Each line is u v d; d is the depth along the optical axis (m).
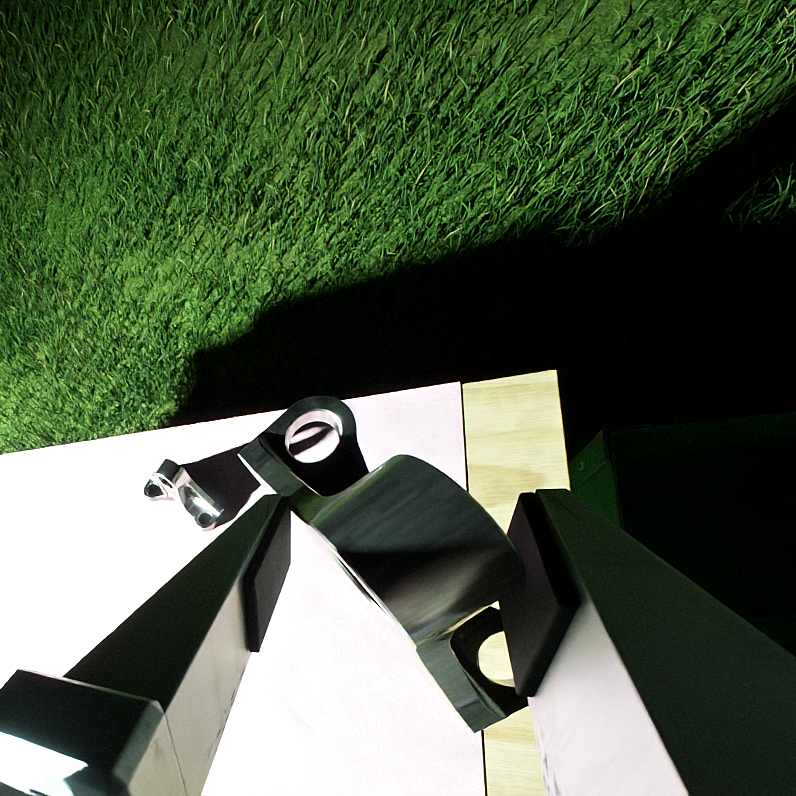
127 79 1.971
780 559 0.411
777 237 0.916
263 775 0.366
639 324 0.989
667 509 0.451
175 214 1.612
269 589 0.084
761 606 0.408
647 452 0.448
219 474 0.451
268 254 1.454
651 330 0.935
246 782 0.370
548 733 0.057
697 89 1.048
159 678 0.055
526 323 1.058
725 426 0.403
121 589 0.464
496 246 1.087
